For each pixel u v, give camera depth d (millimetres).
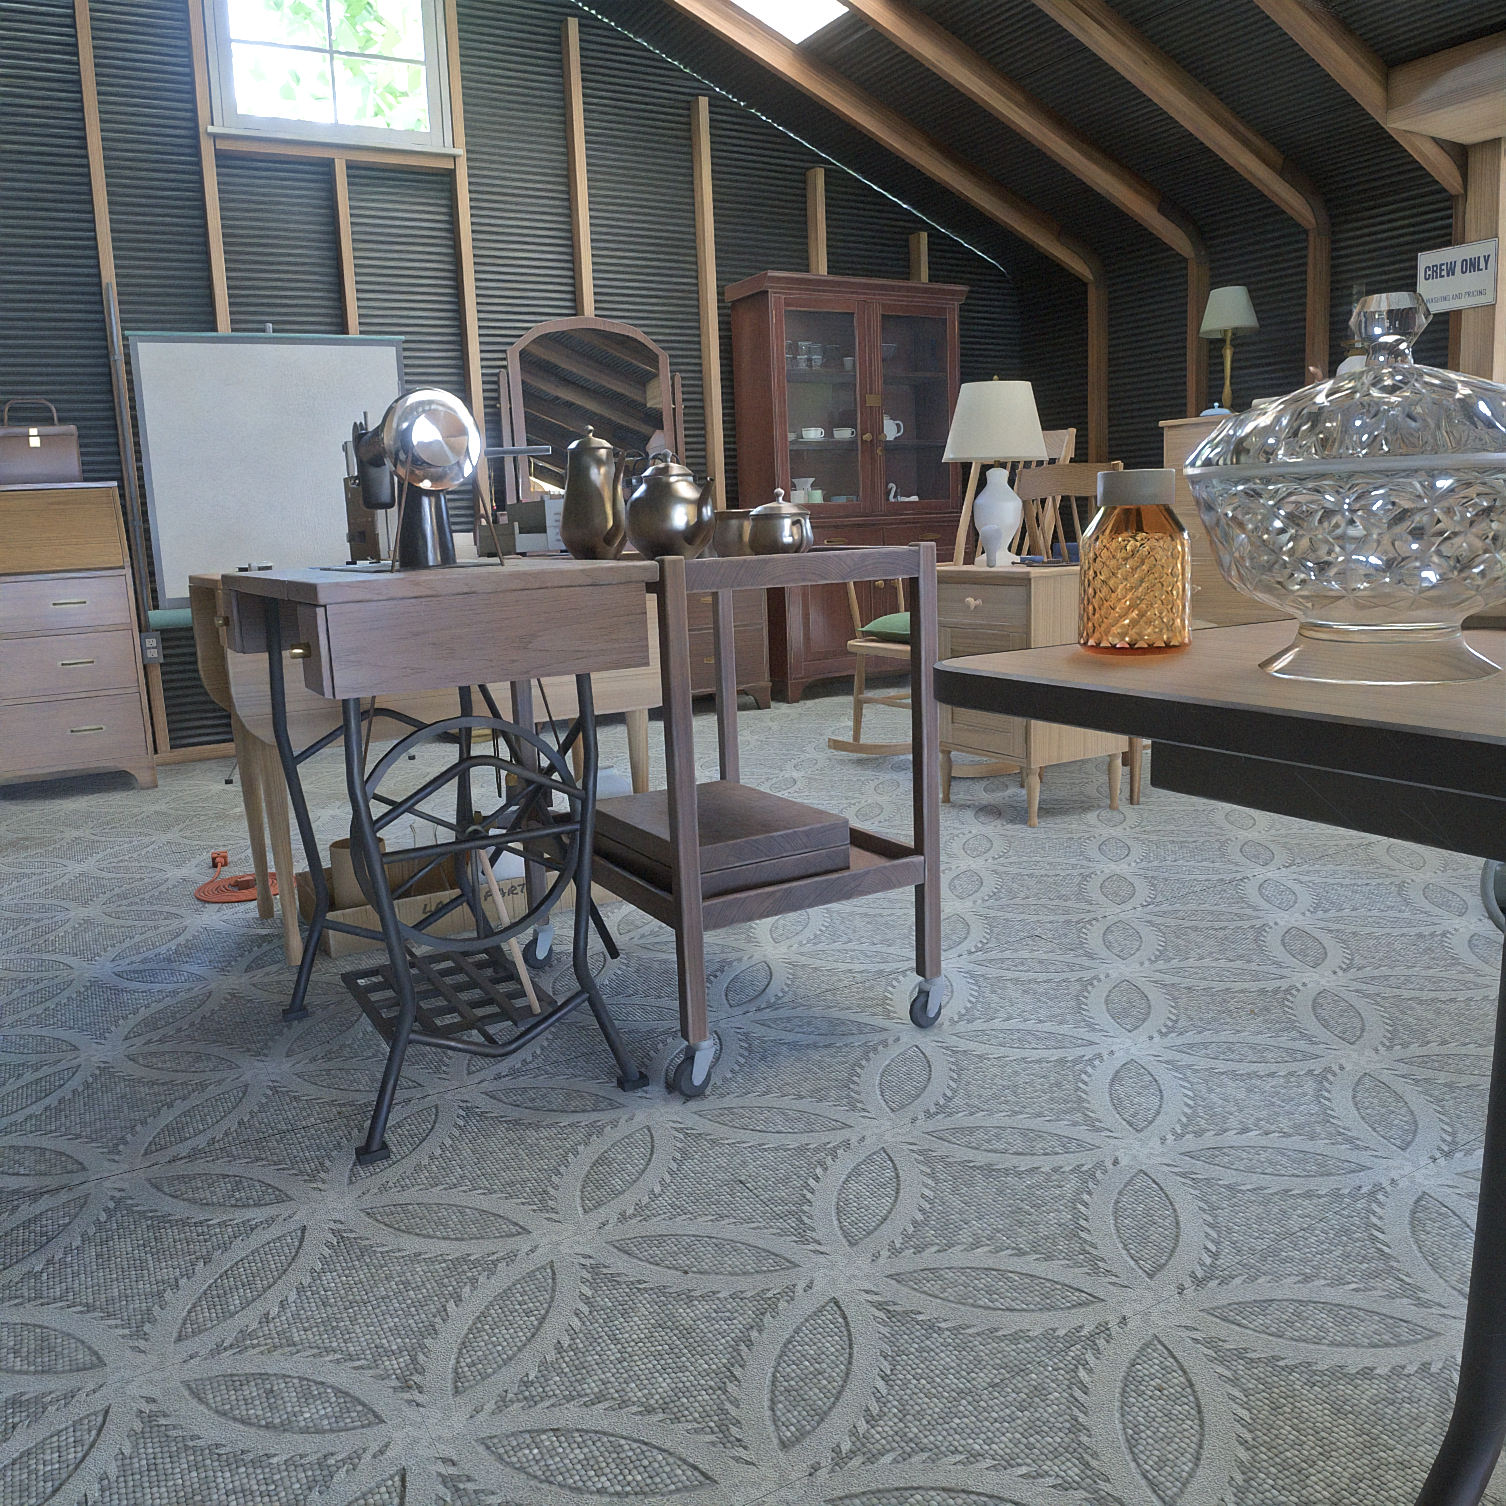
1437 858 2714
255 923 2624
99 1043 2009
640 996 2130
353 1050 1949
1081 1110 1652
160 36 4313
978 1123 1631
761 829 1814
